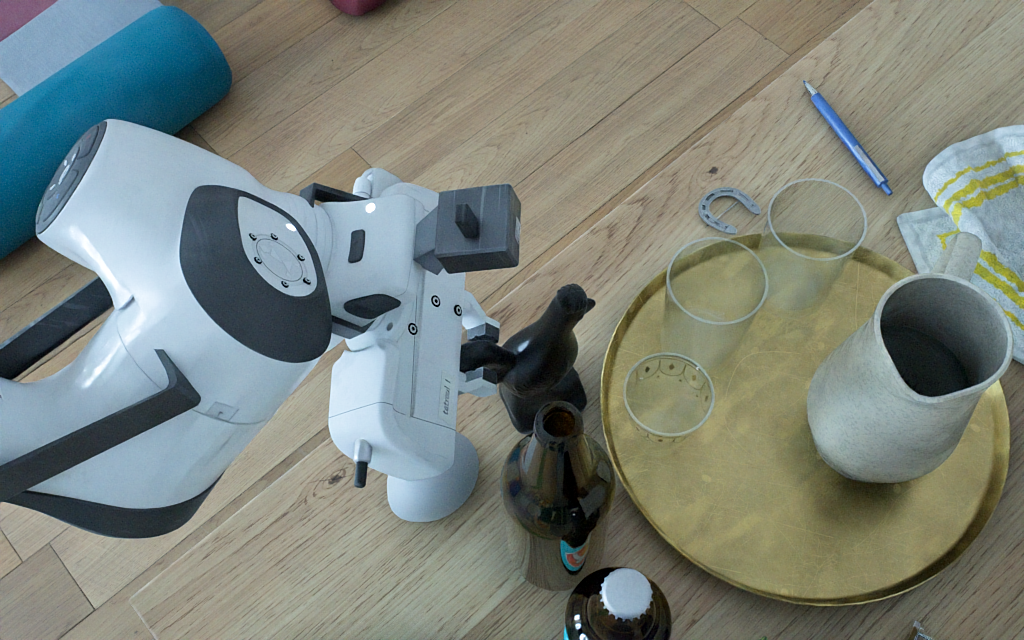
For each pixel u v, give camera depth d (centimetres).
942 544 77.6
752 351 85.6
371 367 63.4
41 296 195.3
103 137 51.5
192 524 173.6
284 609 77.7
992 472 79.9
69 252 52.4
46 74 211.3
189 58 199.2
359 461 62.3
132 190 50.5
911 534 78.1
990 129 95.7
